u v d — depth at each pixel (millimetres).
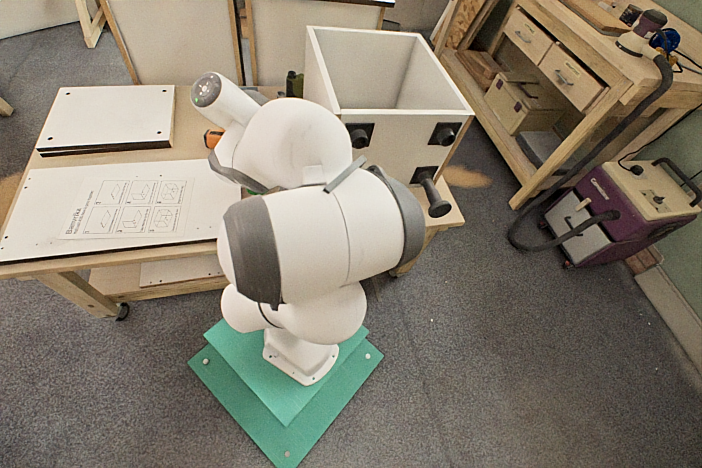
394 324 1368
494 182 2003
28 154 1511
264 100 582
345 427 1123
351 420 1138
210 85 544
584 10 1379
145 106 1015
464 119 853
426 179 991
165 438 1010
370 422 1145
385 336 1332
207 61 1146
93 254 752
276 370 840
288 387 823
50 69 1879
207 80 554
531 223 1859
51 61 1922
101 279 1054
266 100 585
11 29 1968
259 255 258
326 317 342
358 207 295
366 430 1129
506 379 1320
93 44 2058
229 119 597
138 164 904
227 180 584
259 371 831
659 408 1363
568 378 1369
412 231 317
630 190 1337
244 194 933
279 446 1047
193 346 1179
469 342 1383
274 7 1050
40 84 1793
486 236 1739
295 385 828
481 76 2266
